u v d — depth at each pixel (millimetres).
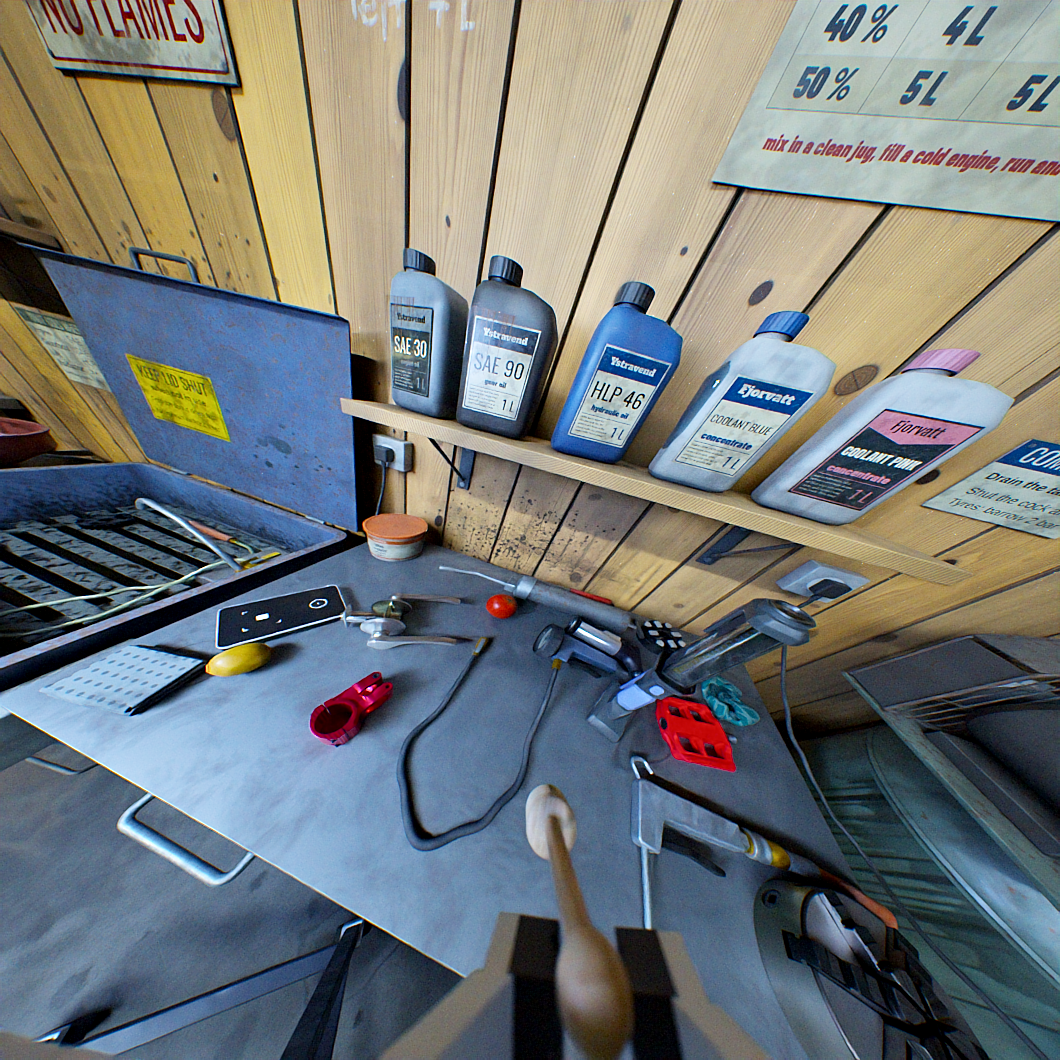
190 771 254
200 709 296
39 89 405
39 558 552
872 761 421
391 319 329
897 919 340
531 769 317
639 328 259
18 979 465
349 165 352
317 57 306
